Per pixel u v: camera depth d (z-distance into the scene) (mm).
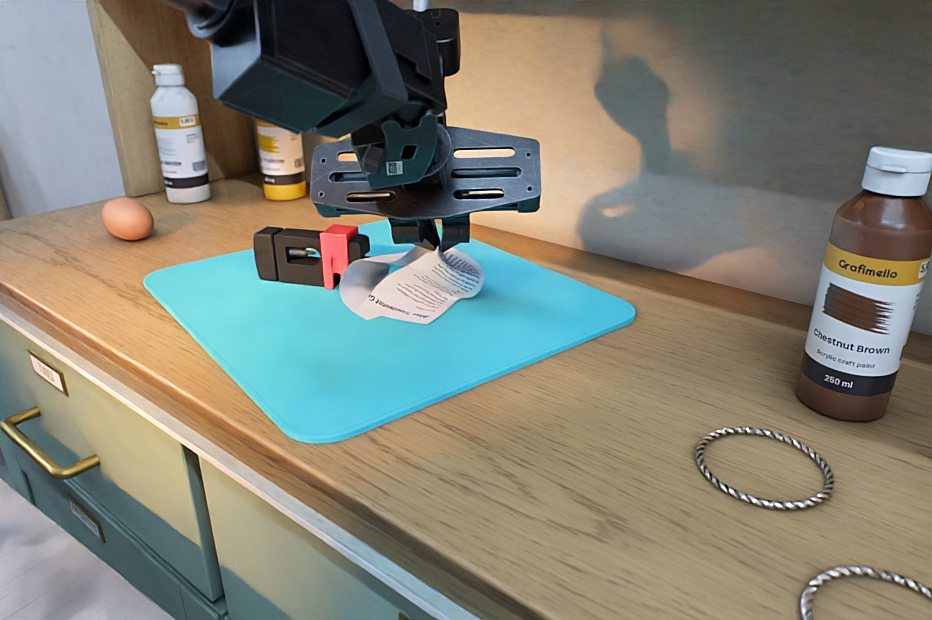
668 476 388
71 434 668
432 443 417
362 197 472
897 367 426
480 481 385
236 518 485
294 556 446
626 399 461
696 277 654
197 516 535
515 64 705
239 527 486
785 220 587
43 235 770
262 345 523
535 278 643
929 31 486
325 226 798
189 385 478
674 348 526
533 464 398
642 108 635
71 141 1444
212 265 674
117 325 563
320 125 325
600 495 374
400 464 398
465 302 594
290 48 275
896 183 385
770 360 509
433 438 421
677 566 328
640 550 337
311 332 543
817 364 437
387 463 399
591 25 641
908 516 359
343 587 417
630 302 604
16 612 399
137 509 614
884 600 309
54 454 728
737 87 577
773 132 571
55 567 430
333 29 299
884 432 427
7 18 1451
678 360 509
